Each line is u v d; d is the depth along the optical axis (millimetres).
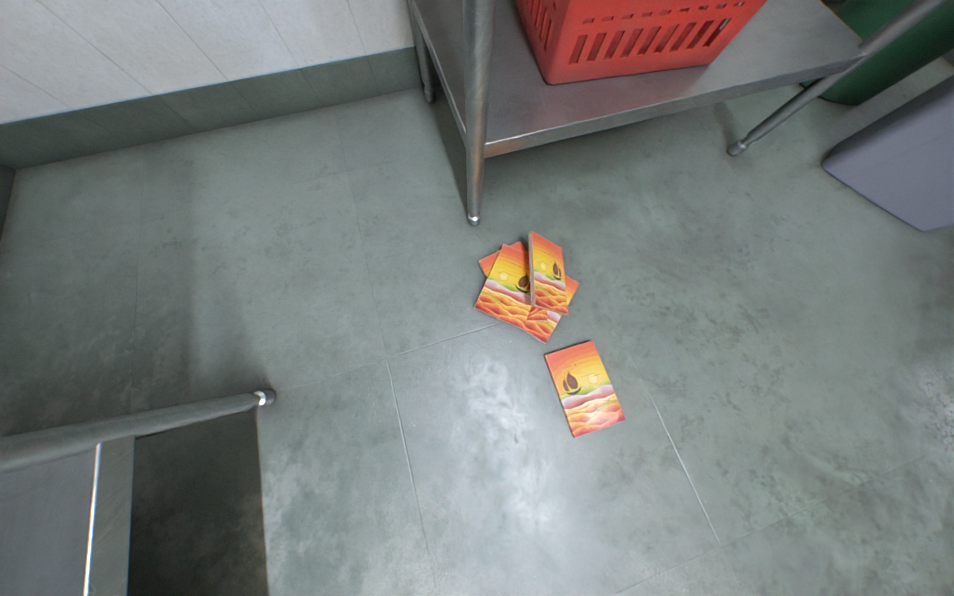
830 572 433
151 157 647
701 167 671
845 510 459
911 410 509
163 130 643
